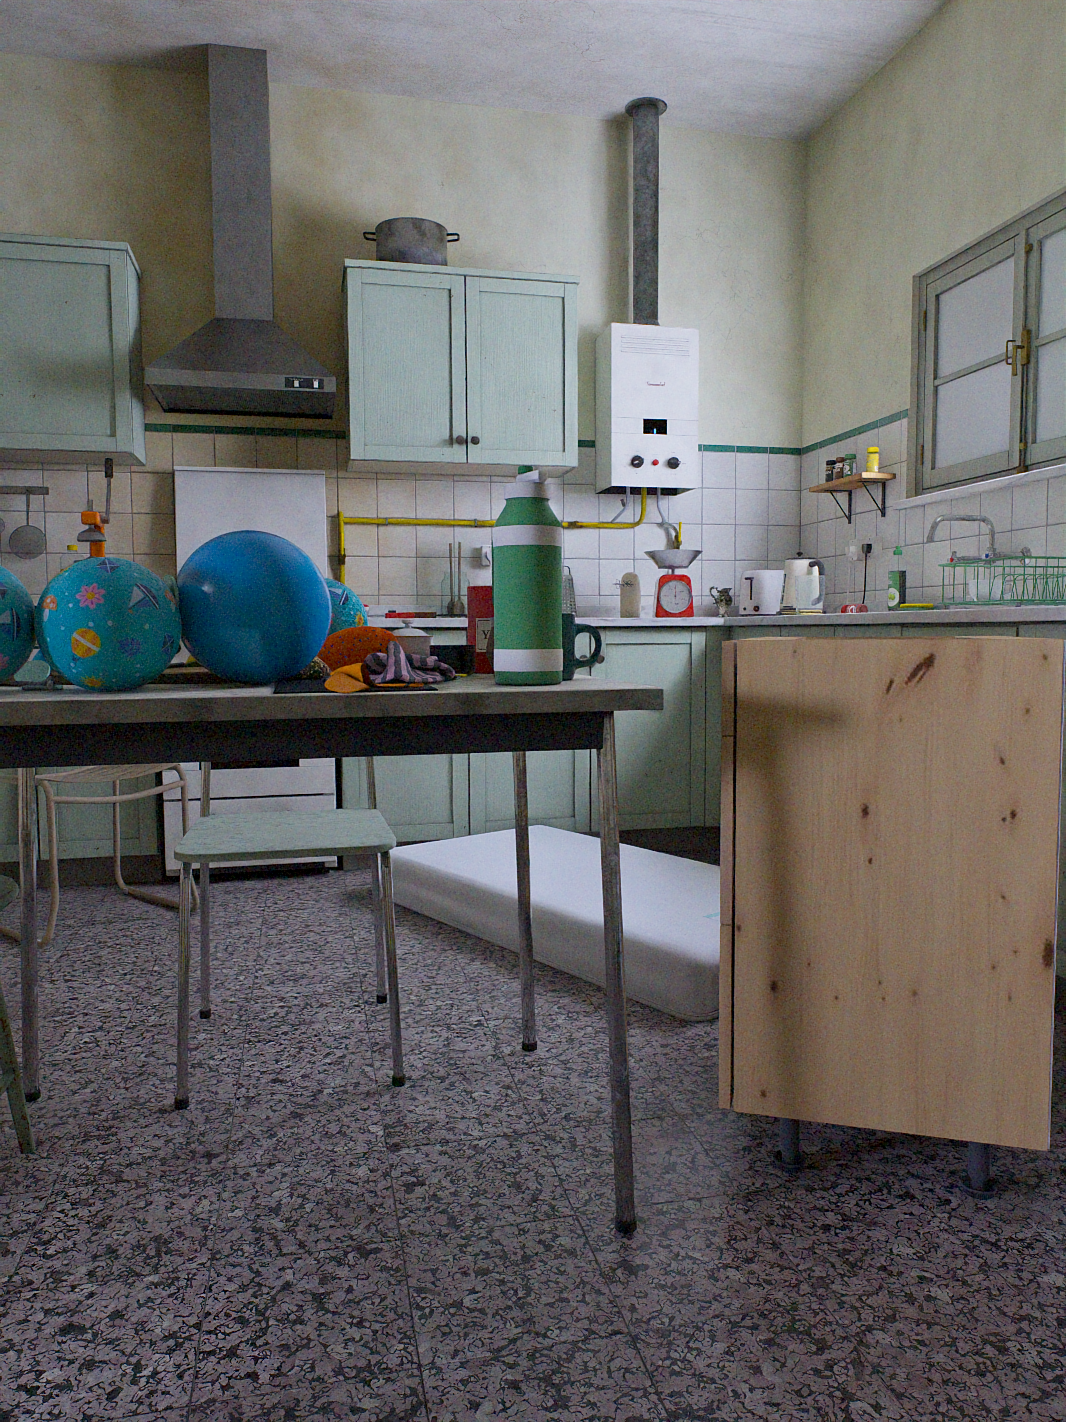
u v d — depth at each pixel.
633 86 3.868
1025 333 3.054
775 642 1.487
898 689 1.443
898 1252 1.364
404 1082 1.875
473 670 1.709
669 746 3.753
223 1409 1.095
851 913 1.484
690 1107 1.782
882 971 1.478
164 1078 1.910
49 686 1.329
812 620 3.083
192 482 3.810
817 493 4.273
